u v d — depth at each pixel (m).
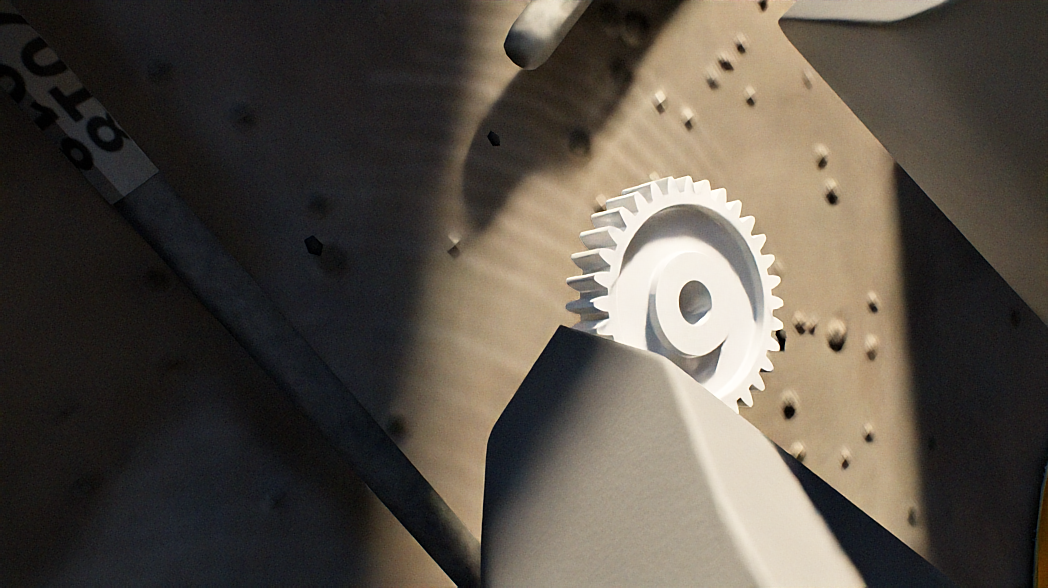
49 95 0.074
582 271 0.124
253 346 0.083
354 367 0.105
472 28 0.117
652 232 0.118
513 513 0.063
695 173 0.138
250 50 0.101
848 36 0.068
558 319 0.121
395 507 0.091
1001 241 0.088
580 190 0.125
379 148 0.109
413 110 0.112
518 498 0.064
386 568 0.105
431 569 0.108
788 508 0.050
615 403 0.059
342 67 0.107
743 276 0.127
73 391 0.089
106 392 0.090
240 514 0.096
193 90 0.097
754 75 0.147
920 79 0.064
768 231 0.146
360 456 0.088
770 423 0.142
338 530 0.102
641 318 0.116
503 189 0.118
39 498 0.086
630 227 0.114
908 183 0.167
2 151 0.087
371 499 0.105
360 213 0.107
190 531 0.094
